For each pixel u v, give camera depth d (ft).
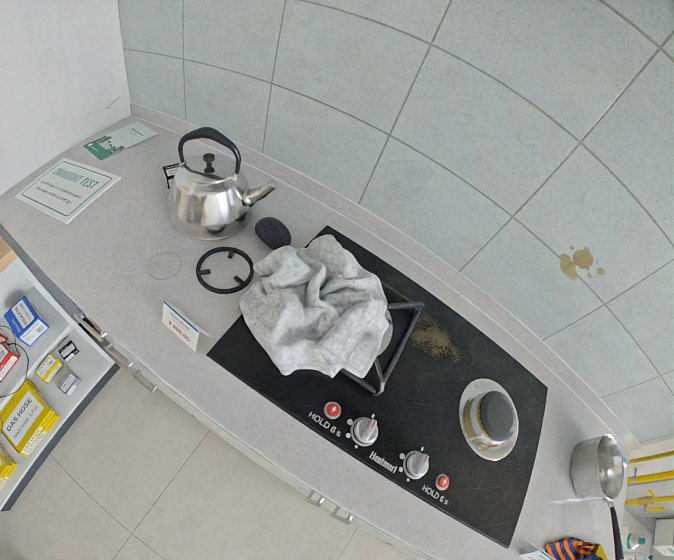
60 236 1.812
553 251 1.558
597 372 1.899
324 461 1.577
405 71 1.274
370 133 1.721
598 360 1.825
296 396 1.670
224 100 2.026
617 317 1.496
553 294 1.767
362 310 1.723
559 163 1.161
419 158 1.680
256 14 1.308
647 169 0.819
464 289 2.245
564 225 1.391
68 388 3.419
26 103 1.522
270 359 1.729
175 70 1.934
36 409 3.085
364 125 1.695
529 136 1.166
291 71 1.595
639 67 0.531
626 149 0.841
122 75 2.130
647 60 0.485
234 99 1.980
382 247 2.330
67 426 3.577
